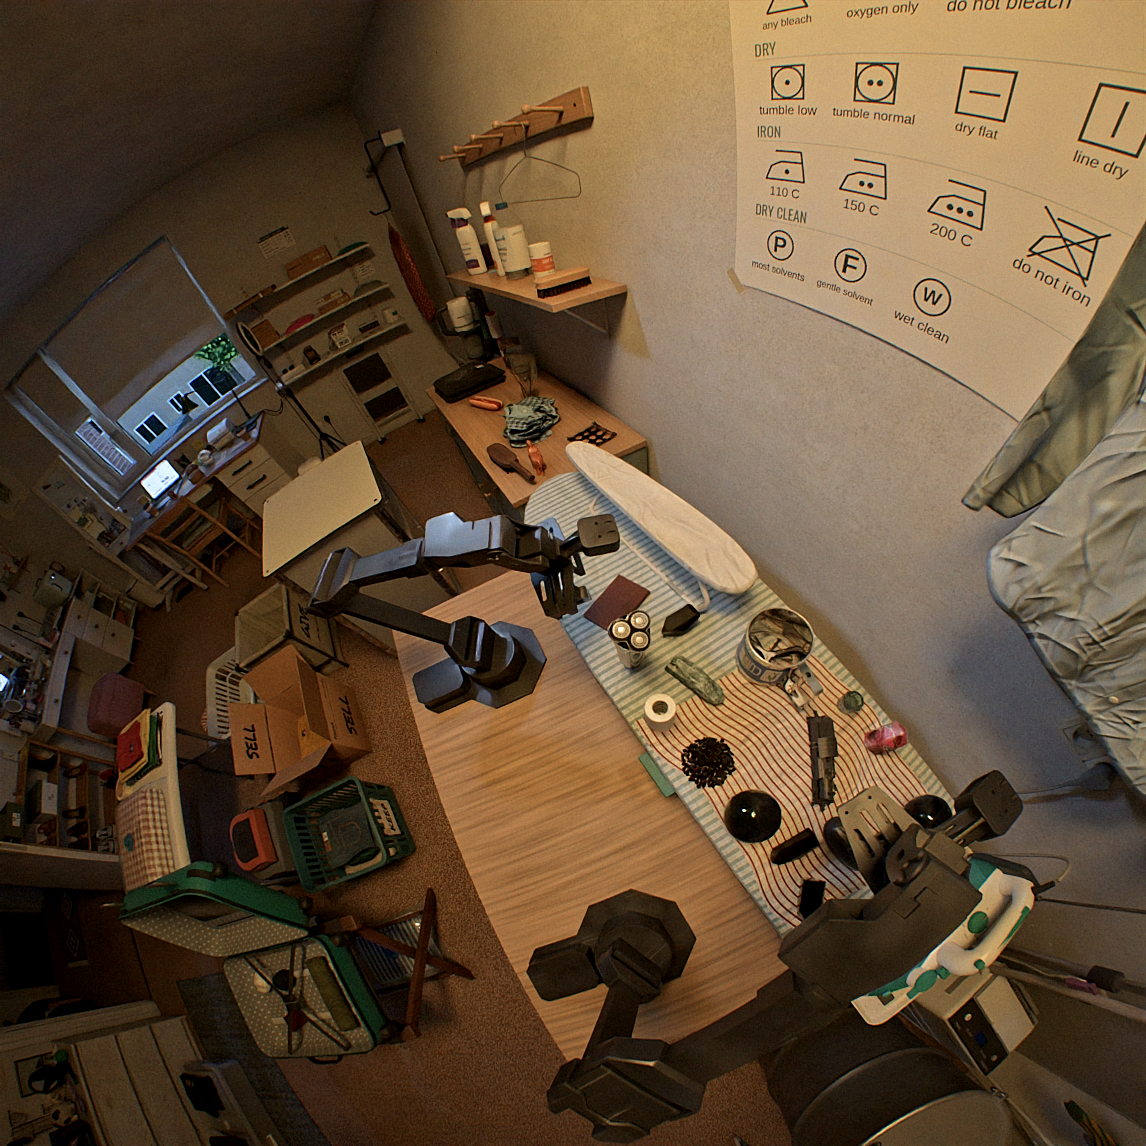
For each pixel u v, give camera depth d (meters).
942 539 0.420
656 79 0.221
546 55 0.247
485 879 0.628
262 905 0.583
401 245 1.378
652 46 0.169
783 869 0.438
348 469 1.102
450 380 1.278
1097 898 0.213
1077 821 0.281
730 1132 0.507
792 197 0.277
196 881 0.484
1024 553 0.242
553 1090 0.160
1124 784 0.198
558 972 0.484
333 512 0.998
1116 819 0.208
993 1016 0.300
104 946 0.915
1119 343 0.091
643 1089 0.154
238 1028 0.790
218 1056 0.657
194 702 1.814
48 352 0.793
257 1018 0.528
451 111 0.519
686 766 0.532
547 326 1.081
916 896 0.136
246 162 0.798
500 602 0.937
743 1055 0.142
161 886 0.429
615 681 0.627
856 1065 0.383
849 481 0.526
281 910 0.619
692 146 0.302
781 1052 0.587
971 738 0.495
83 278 0.674
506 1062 0.799
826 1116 0.279
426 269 1.659
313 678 1.390
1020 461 0.225
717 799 0.508
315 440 2.521
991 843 0.487
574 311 0.894
